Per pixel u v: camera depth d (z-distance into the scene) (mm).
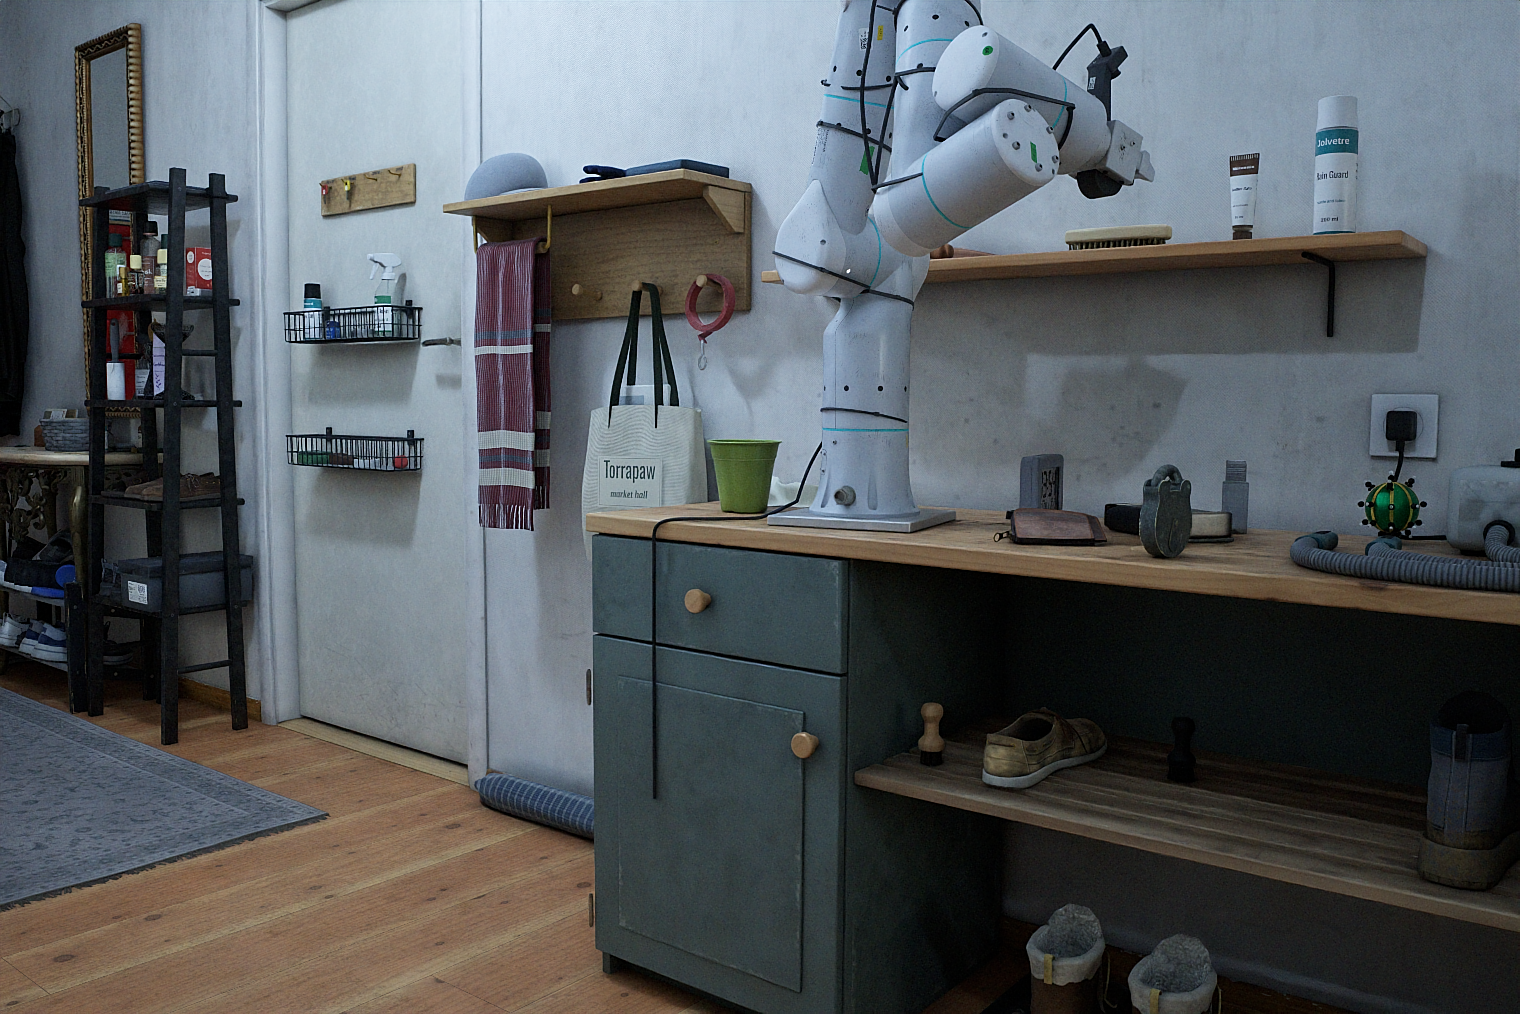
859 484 1731
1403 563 1225
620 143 2499
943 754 1751
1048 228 1946
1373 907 1708
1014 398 2001
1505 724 1283
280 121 3335
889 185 1435
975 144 1321
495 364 2561
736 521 1804
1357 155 1584
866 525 1685
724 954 1788
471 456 2825
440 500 3030
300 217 3332
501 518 2555
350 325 3039
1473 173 1575
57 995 1858
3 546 3978
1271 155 1731
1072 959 1550
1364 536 1659
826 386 1760
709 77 2346
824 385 1768
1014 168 1302
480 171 2503
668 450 2339
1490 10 1549
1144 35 1830
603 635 1914
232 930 2110
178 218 3169
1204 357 1809
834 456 1749
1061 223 1932
